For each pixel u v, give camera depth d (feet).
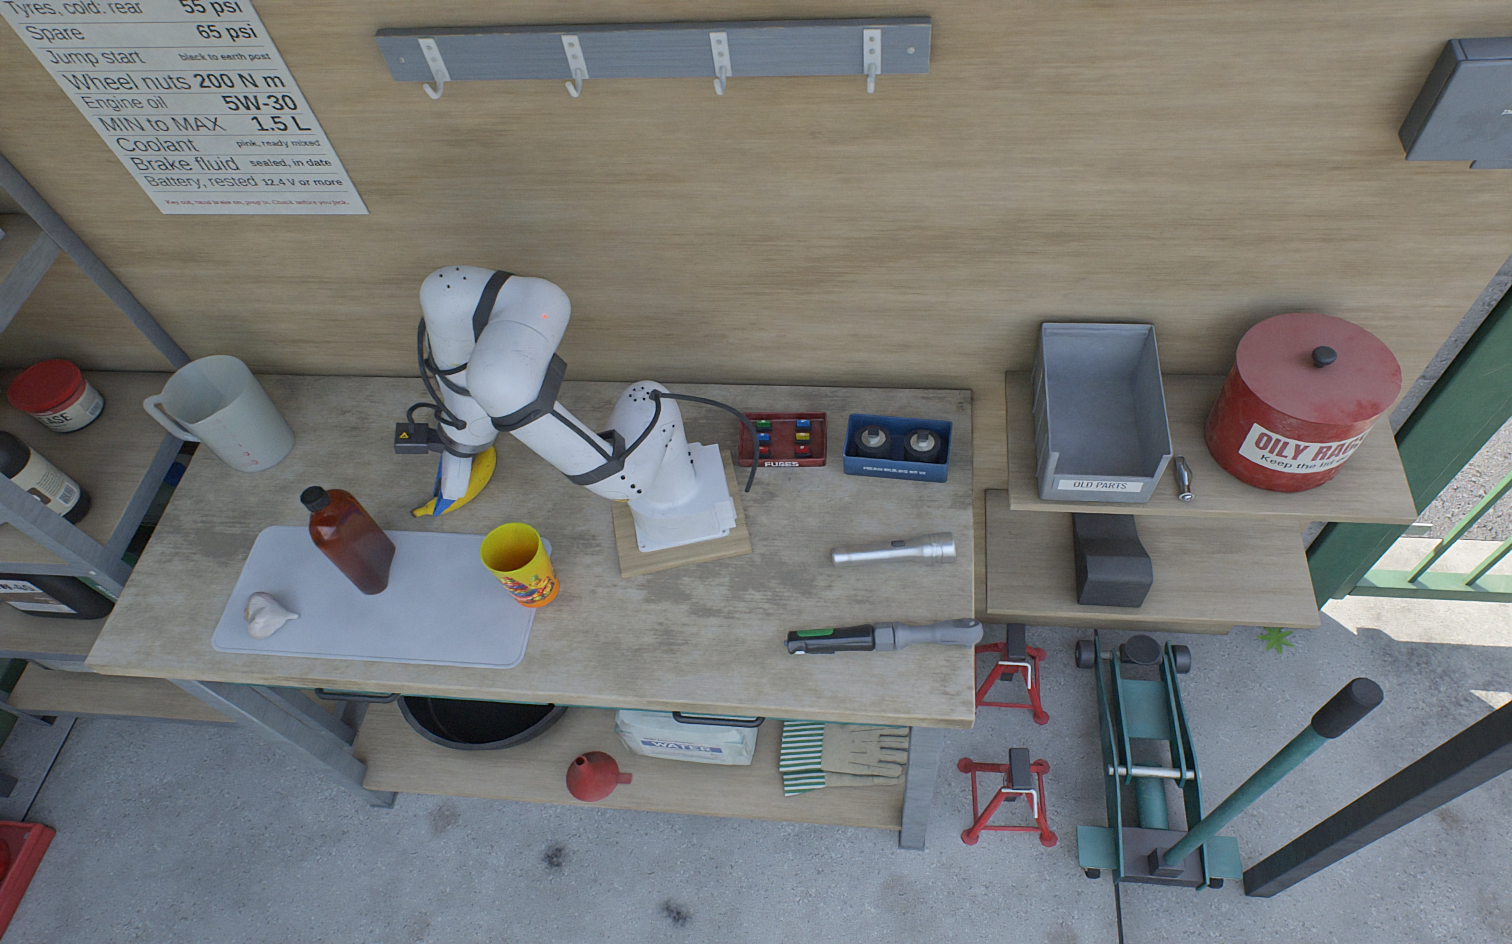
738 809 6.465
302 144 4.213
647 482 3.979
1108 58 3.534
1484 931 6.182
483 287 3.668
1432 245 4.107
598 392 5.395
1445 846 6.466
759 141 3.989
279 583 4.868
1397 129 3.666
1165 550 5.661
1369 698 3.624
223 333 5.411
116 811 7.355
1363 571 6.884
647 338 5.107
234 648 4.685
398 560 4.885
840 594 4.590
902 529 4.756
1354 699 3.635
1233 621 5.398
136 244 4.867
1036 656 7.278
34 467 4.882
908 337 4.908
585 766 6.400
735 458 5.072
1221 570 5.562
